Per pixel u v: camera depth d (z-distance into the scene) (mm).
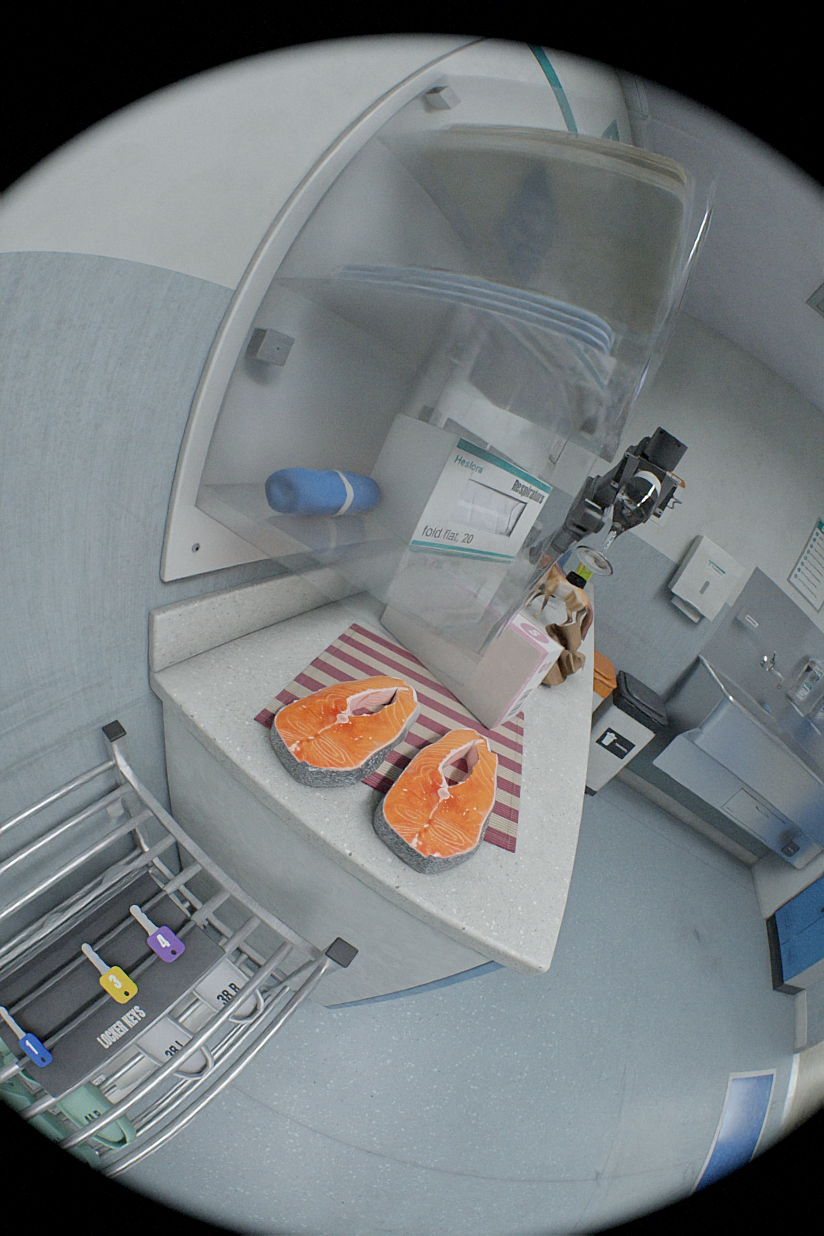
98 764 316
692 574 1546
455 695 513
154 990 158
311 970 265
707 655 1714
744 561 1483
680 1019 788
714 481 1437
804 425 1041
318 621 533
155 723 383
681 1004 860
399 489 332
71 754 273
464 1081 573
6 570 150
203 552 311
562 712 610
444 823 308
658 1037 719
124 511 223
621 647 1934
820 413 948
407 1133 386
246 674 390
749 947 1161
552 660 472
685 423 1404
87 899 187
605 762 1802
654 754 1672
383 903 300
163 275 121
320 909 363
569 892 1312
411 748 403
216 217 108
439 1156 314
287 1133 307
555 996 887
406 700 427
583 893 1325
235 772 309
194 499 268
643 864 1576
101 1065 74
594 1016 821
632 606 1843
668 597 1740
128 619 282
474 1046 687
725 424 1298
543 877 322
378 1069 566
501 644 460
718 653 1681
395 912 298
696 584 1550
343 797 320
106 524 215
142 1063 193
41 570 179
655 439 524
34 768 228
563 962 1017
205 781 370
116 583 251
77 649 240
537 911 286
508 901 287
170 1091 256
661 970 1025
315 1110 401
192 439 230
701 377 1261
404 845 281
